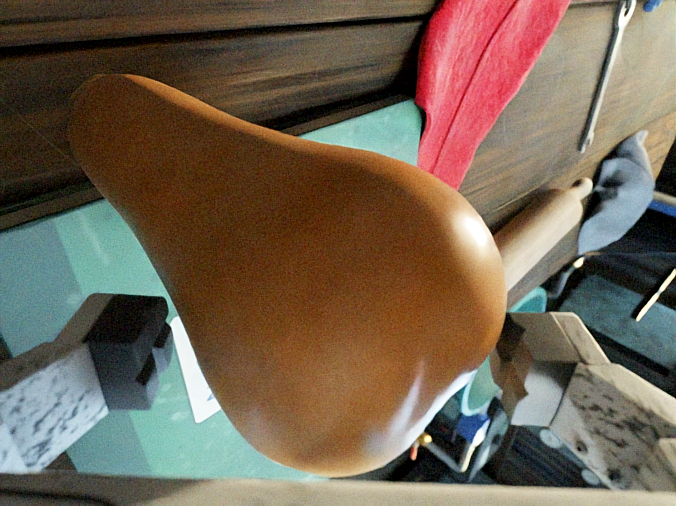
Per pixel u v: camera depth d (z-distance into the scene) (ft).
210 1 0.518
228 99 0.587
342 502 0.172
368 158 0.292
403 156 0.804
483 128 1.005
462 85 0.911
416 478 10.613
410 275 0.243
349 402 0.237
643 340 5.710
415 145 0.814
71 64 0.453
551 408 0.305
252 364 0.248
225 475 0.855
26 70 0.430
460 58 0.868
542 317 0.319
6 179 0.457
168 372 0.643
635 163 1.834
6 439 0.224
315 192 0.264
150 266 0.549
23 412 0.251
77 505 0.165
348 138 0.688
